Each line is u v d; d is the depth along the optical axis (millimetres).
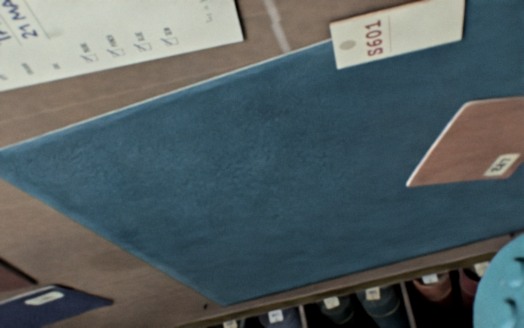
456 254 643
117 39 307
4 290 541
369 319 2485
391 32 331
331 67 352
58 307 598
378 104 390
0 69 313
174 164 413
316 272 623
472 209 549
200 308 666
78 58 315
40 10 285
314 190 474
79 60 316
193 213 476
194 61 332
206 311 677
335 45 333
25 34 296
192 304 651
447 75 375
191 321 699
